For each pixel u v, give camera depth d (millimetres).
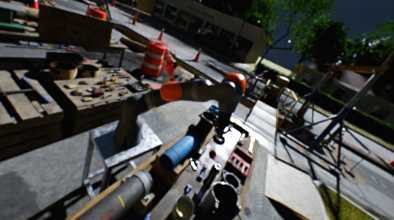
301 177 2869
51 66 1985
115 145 1194
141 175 793
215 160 1409
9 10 1759
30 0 3613
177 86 855
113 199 656
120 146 1199
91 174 1472
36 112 1476
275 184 2547
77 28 2240
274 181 2606
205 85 772
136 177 779
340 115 3661
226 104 742
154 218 832
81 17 2212
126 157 1144
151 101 1011
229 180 1272
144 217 816
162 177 1026
